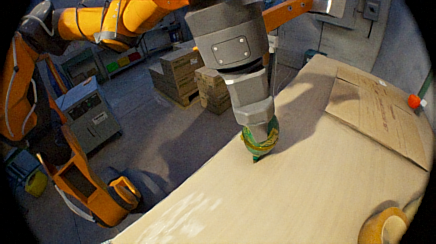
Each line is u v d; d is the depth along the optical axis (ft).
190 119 5.573
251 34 0.422
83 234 2.287
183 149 4.532
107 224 1.268
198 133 4.996
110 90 8.696
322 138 1.038
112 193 1.469
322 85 1.636
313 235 0.550
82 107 3.470
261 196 0.788
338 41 5.469
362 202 0.587
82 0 0.631
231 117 5.446
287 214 0.678
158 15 0.604
